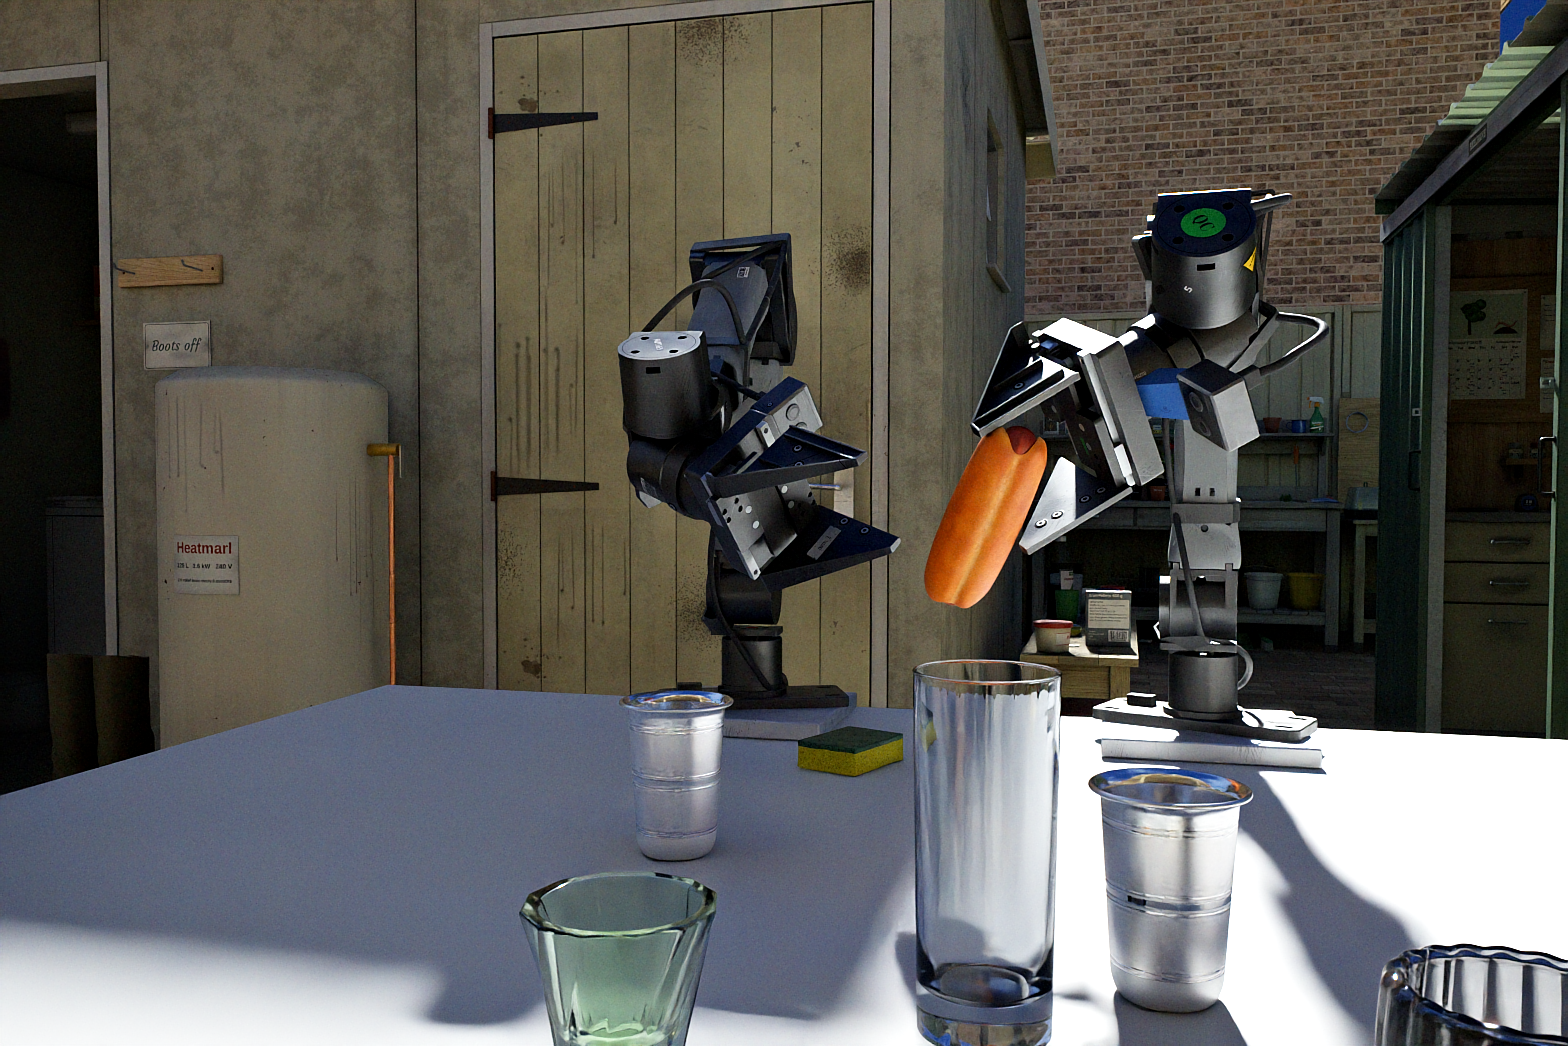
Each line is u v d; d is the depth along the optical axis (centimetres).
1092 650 341.6
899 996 60.1
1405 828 89.1
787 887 76.0
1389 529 493.0
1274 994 60.4
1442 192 430.6
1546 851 83.6
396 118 302.7
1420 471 440.2
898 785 101.3
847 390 276.3
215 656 261.7
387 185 304.0
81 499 501.6
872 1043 55.1
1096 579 839.5
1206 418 76.0
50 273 548.2
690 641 287.6
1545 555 459.1
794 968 63.5
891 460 274.7
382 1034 55.9
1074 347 79.8
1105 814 59.6
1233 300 77.9
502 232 296.2
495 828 88.7
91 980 61.8
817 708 125.2
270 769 106.4
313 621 266.4
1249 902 73.5
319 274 309.6
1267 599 759.6
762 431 88.1
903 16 270.7
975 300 327.8
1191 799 62.4
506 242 296.0
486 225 297.2
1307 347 76.6
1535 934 68.4
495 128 295.5
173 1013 58.0
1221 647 115.0
